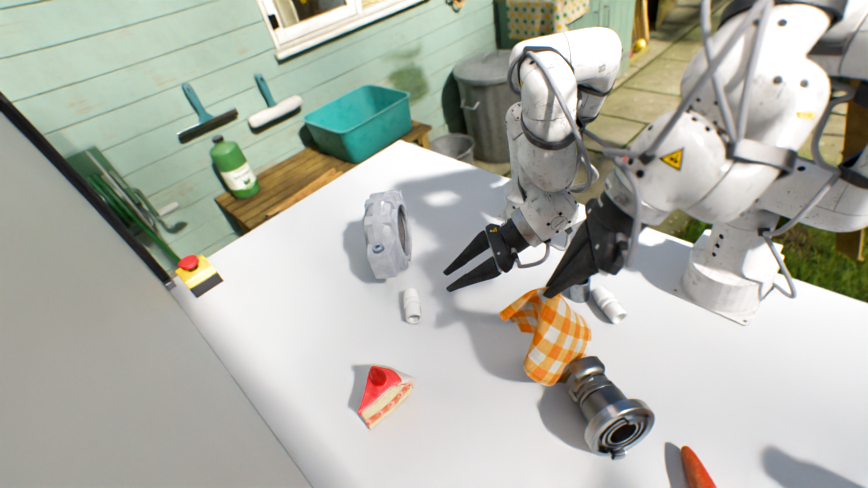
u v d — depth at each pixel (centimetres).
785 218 198.4
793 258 180.1
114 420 16.9
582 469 60.0
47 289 21.9
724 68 40.7
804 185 56.2
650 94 311.5
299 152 211.4
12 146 53.1
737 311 73.4
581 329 65.7
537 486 59.3
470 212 108.3
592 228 51.2
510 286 87.7
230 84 181.0
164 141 171.8
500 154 270.9
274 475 41.1
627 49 323.3
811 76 39.3
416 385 74.3
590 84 71.3
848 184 51.9
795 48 39.8
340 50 210.1
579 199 235.0
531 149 66.0
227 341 89.2
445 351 78.5
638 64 353.7
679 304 77.6
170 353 39.3
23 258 22.4
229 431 36.8
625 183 44.4
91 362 19.4
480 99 248.2
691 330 73.3
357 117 220.9
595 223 51.0
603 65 65.3
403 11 226.9
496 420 67.3
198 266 101.2
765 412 61.8
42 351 16.0
